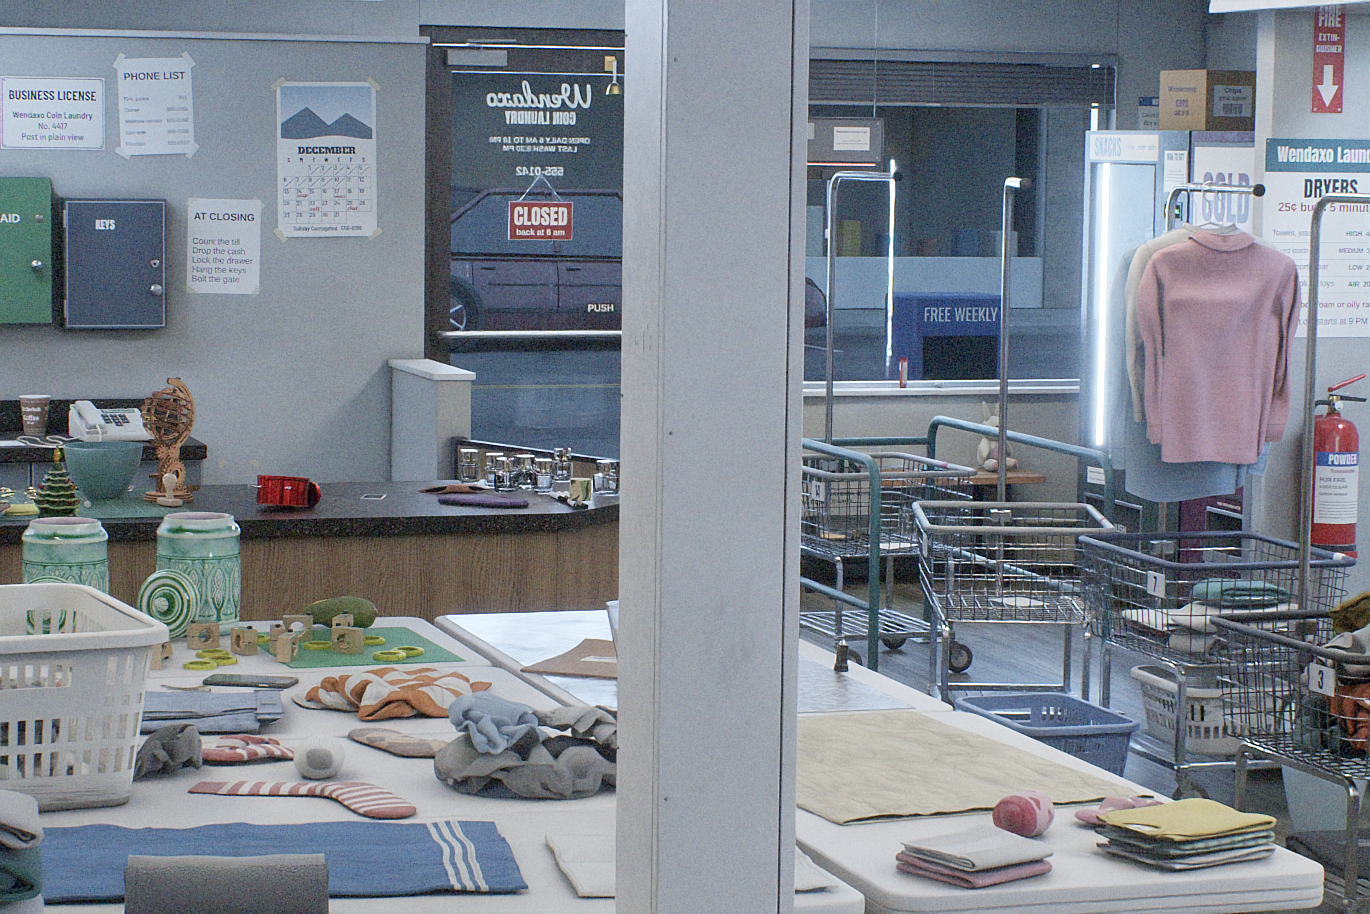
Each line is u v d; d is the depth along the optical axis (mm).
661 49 3613
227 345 9795
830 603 12687
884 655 11419
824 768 4816
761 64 3626
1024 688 9964
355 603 6129
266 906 3826
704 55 3605
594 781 4635
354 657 5833
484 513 7488
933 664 9959
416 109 9897
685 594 3659
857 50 13151
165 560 6042
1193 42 13649
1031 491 13626
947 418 11517
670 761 3673
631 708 3765
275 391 9851
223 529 6044
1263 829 4283
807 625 11145
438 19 12685
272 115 9768
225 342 9792
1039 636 11908
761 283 3651
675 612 3658
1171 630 8959
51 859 4158
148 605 6010
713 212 3626
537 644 6014
